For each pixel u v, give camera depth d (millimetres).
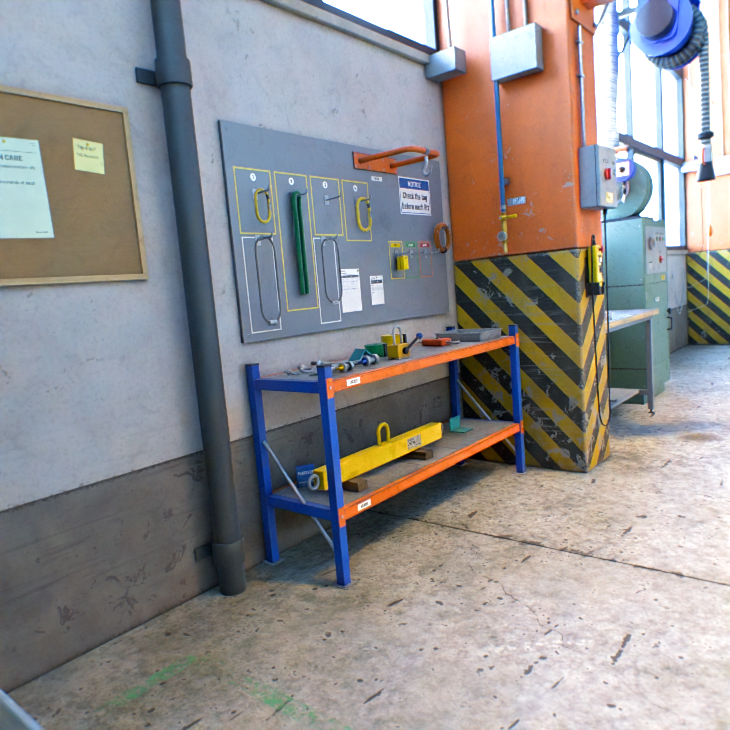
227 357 2506
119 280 2131
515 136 3440
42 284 1950
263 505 2624
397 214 3344
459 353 3015
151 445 2249
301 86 2806
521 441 3542
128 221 2154
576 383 3424
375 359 2666
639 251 4893
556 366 3484
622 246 4969
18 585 1906
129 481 2185
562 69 3226
